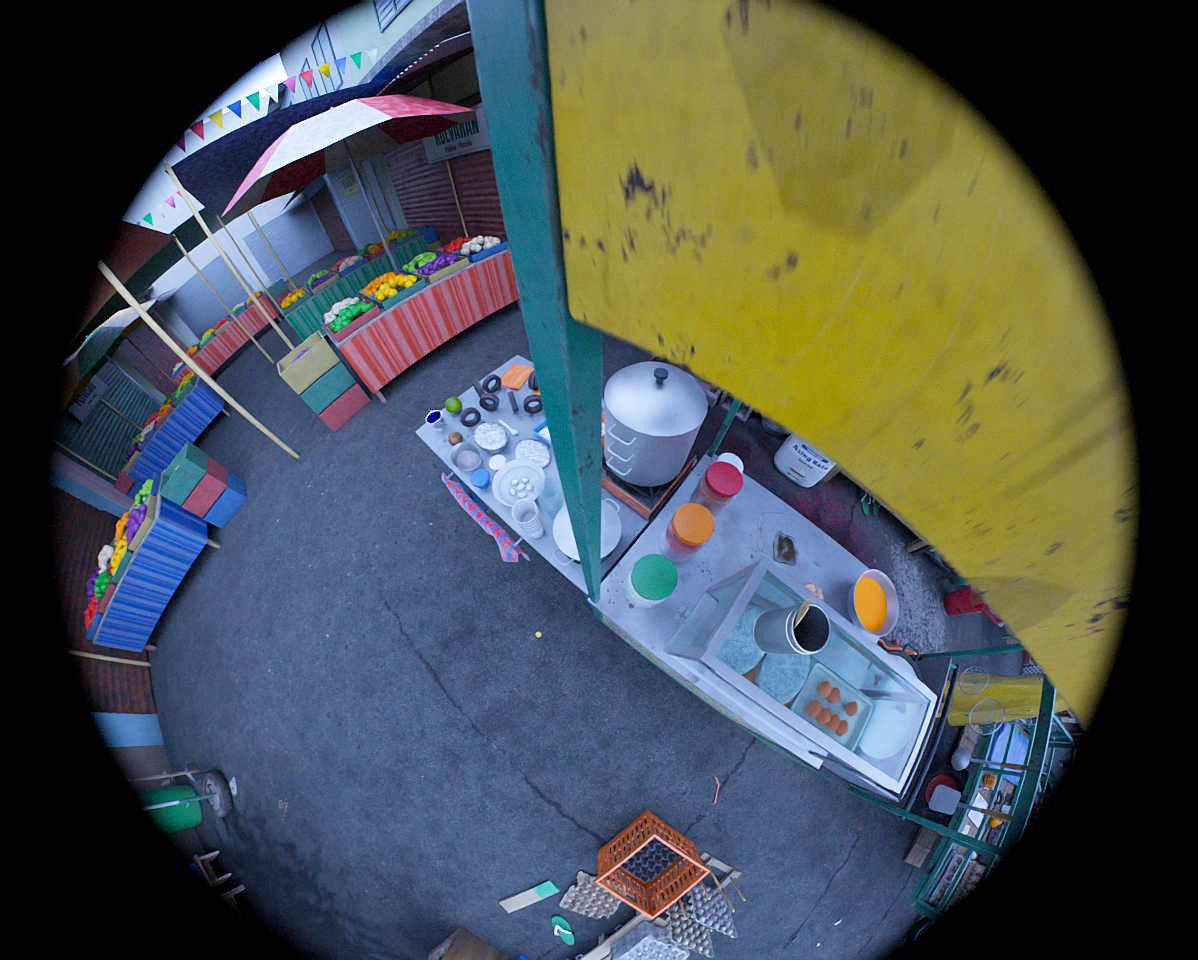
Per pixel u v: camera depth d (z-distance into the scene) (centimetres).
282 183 108.3
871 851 66.5
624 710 128.7
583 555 32.1
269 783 86.1
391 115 71.7
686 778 109.9
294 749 102.9
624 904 74.1
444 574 162.6
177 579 127.4
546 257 6.1
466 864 84.3
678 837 93.3
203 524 154.8
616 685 134.9
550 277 6.6
